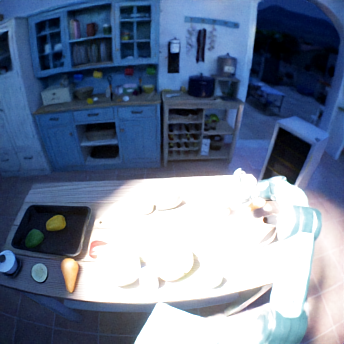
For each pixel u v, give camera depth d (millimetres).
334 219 1819
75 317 974
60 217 764
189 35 1923
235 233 770
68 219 790
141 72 2177
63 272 551
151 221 783
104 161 2463
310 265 317
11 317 914
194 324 393
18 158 2118
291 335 244
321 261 1423
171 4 1709
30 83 1727
